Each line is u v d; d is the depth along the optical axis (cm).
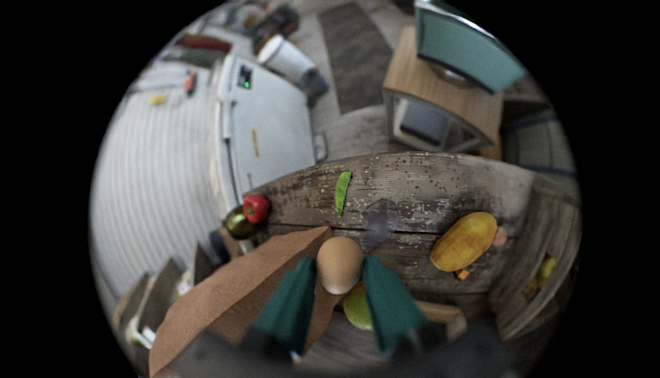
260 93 35.3
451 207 12.4
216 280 13.2
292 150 71.7
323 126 90.6
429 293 19.6
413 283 20.4
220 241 55.7
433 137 42.6
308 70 47.2
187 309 5.5
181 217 42.4
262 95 37.1
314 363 19.3
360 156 16.2
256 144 46.7
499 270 8.5
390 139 69.1
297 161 77.9
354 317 14.4
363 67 44.9
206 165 48.1
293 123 66.5
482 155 30.5
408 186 14.8
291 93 55.0
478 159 7.4
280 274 13.2
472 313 13.8
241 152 40.4
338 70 53.3
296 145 74.2
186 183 42.7
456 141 46.8
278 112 52.2
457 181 10.6
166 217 29.9
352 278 7.5
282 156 64.9
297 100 62.7
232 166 38.1
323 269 7.9
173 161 27.1
